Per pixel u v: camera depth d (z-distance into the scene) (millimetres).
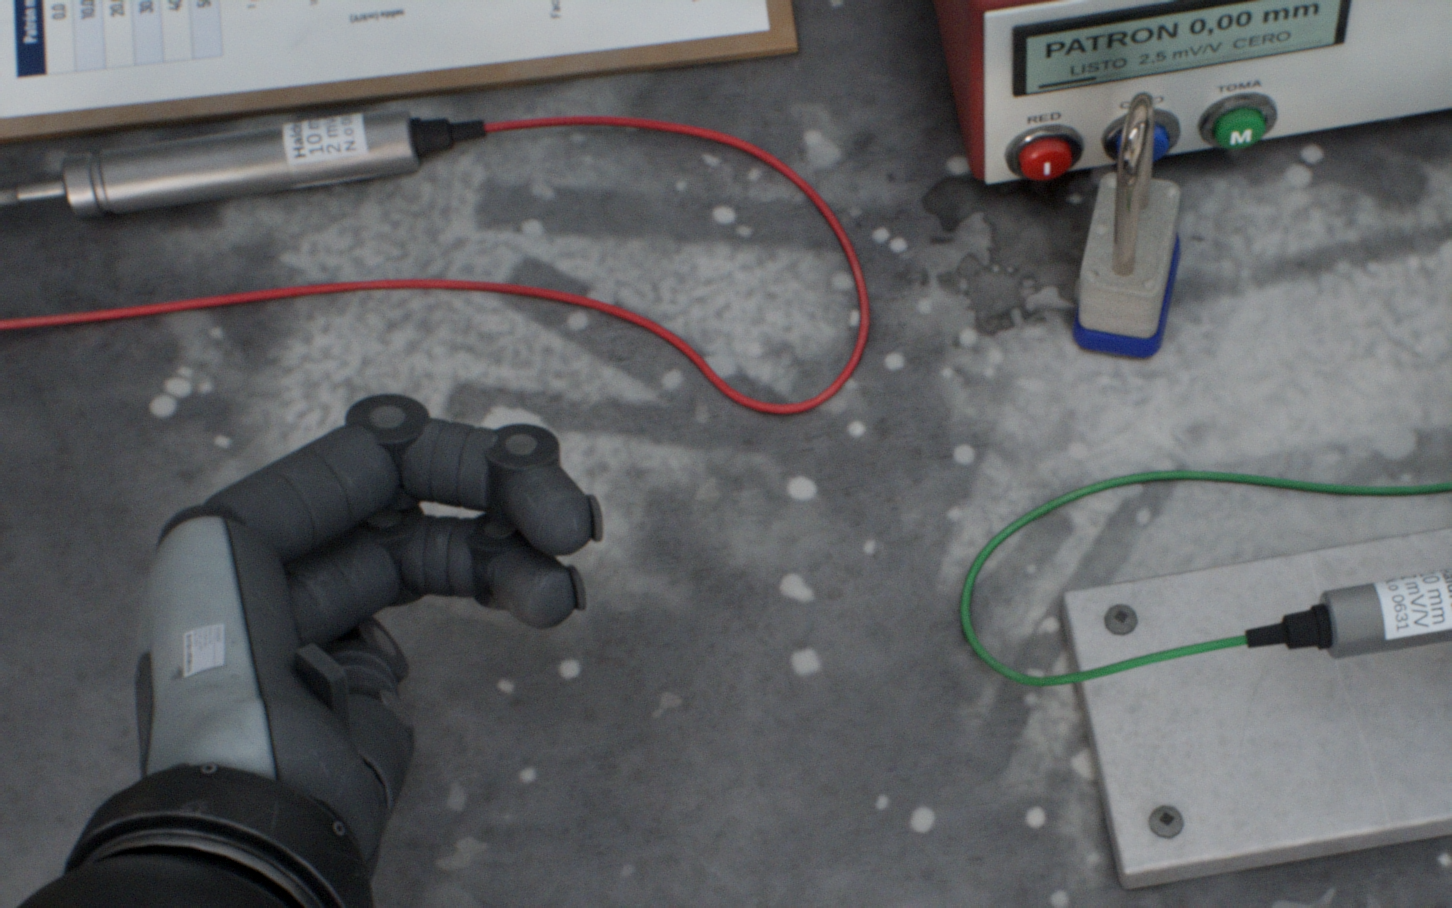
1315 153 990
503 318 969
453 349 964
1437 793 882
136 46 1007
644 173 990
